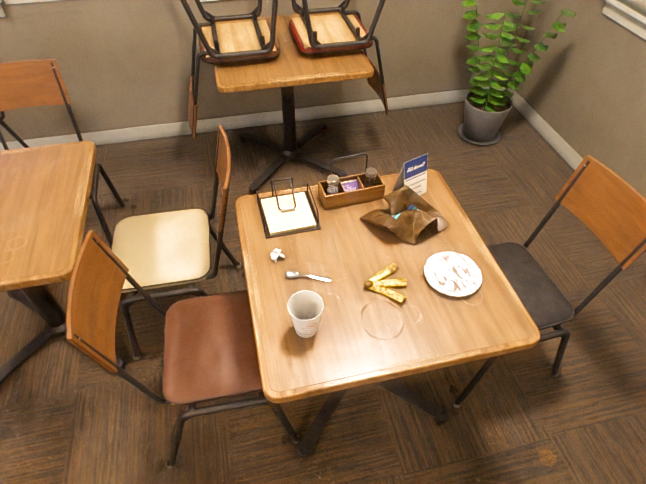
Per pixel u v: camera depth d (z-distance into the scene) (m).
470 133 3.085
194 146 3.047
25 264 1.384
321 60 2.285
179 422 1.436
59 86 2.087
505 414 1.854
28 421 1.814
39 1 2.383
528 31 3.142
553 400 1.896
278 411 1.517
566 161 2.977
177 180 2.811
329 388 1.135
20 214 1.528
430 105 3.422
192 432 1.792
